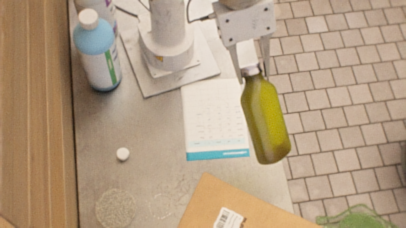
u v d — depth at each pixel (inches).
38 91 33.83
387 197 80.21
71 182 41.88
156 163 44.75
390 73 90.42
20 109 28.63
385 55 92.10
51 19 42.23
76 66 48.88
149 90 47.47
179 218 42.64
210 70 48.64
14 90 27.87
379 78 89.90
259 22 31.62
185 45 46.29
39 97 33.91
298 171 81.68
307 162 82.42
